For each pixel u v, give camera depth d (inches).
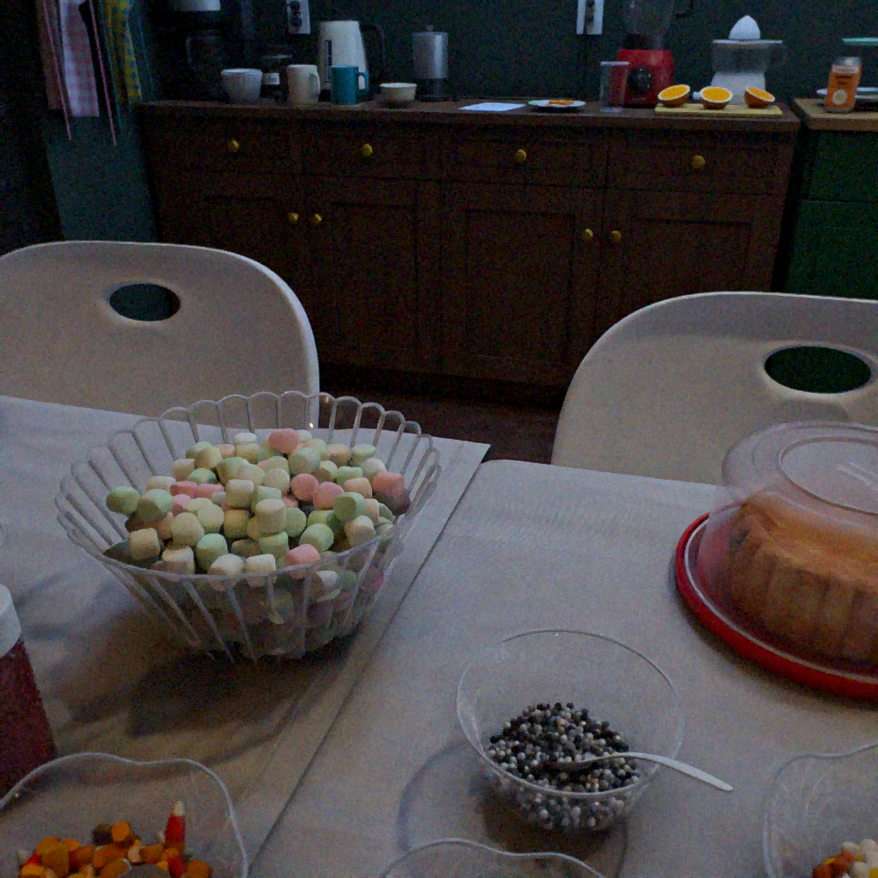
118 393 39.27
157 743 17.13
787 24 90.02
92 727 17.54
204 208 98.83
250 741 17.17
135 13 93.73
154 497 18.05
